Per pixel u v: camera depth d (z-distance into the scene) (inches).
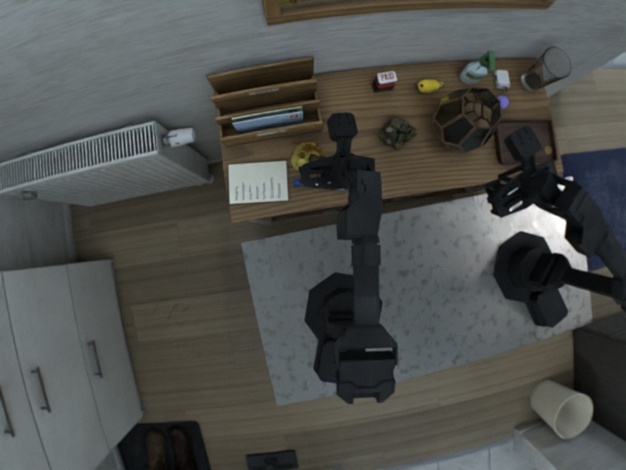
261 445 70.28
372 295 24.10
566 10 27.91
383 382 23.54
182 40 27.28
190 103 40.63
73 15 20.41
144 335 70.25
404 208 70.68
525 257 38.08
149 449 67.46
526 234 40.98
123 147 40.35
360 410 70.43
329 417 70.39
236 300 70.40
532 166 22.34
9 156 41.89
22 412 36.84
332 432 70.38
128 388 64.51
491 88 38.47
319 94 38.34
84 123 38.77
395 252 41.23
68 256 67.92
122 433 58.31
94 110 36.12
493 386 70.61
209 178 63.59
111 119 39.74
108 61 27.47
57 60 24.96
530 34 32.97
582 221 19.96
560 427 63.08
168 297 70.32
